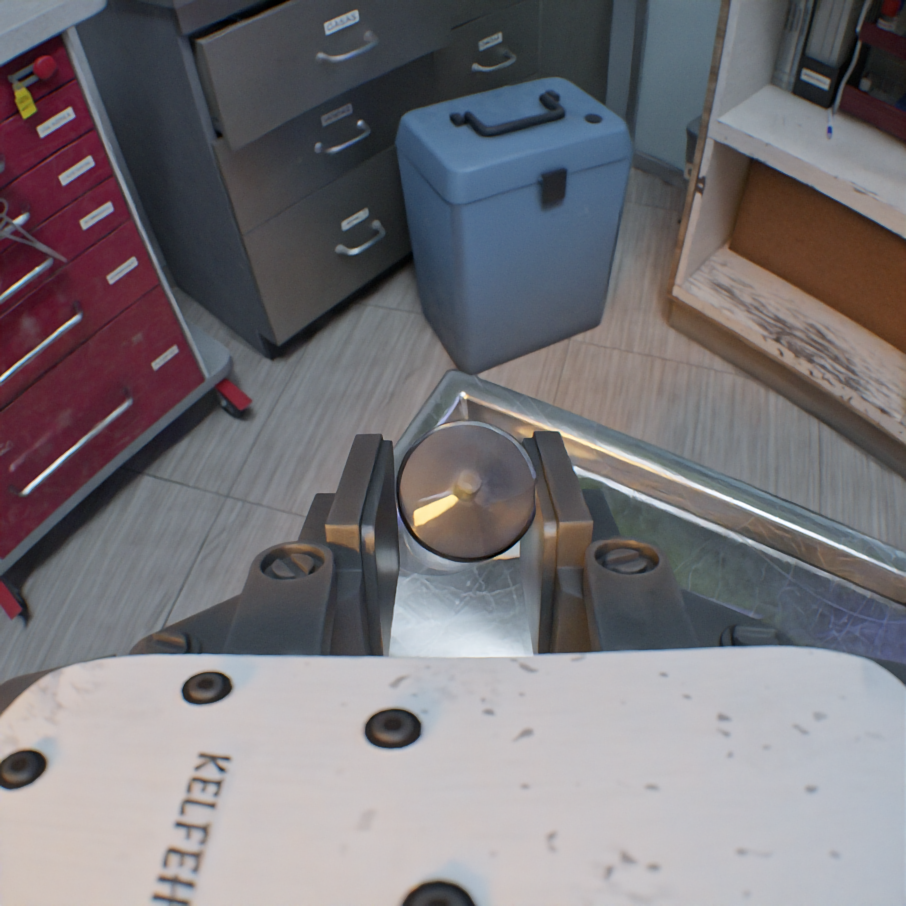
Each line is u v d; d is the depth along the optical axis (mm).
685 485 367
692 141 1625
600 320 1645
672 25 1625
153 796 50
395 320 1709
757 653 68
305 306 1535
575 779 52
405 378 1603
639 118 1928
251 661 70
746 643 85
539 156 1185
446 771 53
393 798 50
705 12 1529
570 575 105
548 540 107
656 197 1950
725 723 57
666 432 1481
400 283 1784
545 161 1196
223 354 1455
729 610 95
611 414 1515
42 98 828
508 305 1455
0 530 1171
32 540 1247
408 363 1628
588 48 1709
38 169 886
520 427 400
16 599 1259
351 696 63
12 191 872
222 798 50
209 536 1401
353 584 104
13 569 1377
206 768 53
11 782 51
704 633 91
